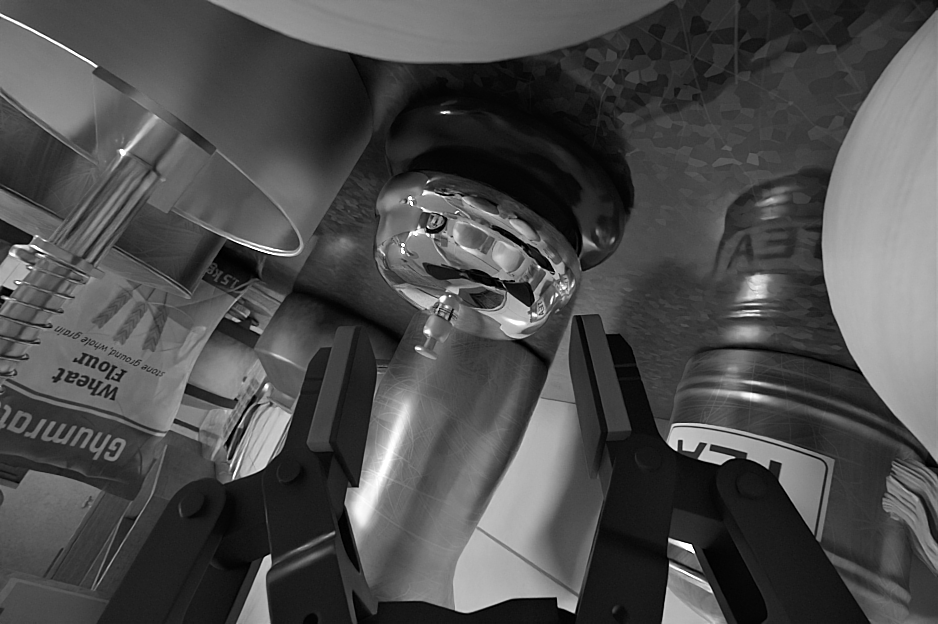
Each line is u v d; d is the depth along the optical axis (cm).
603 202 13.9
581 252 16.0
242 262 53.0
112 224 14.1
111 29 10.4
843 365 18.2
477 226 13.0
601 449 10.8
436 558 31.2
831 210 6.0
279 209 13.7
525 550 40.6
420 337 35.0
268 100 12.4
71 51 10.0
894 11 7.6
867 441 17.2
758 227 13.5
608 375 11.3
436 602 31.3
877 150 5.1
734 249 14.8
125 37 10.5
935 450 5.5
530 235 13.1
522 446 47.9
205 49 11.3
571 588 35.3
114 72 10.3
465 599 43.2
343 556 8.8
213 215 18.1
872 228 5.0
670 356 24.8
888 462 17.1
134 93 10.5
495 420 32.7
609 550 8.0
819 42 8.5
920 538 7.0
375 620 8.1
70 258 12.0
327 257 36.0
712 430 19.5
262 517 9.7
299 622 7.5
